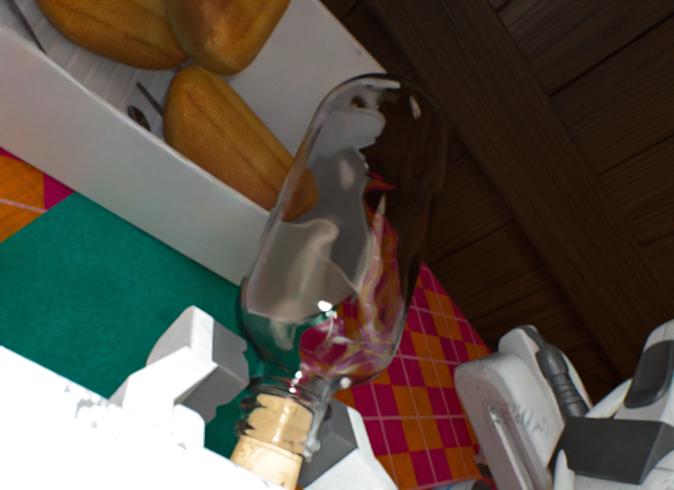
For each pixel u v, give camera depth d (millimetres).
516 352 246
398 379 599
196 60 399
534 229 776
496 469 280
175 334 105
